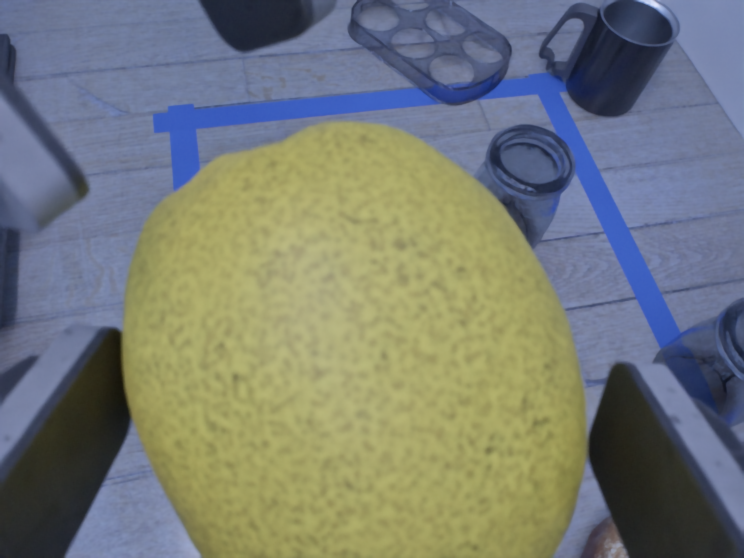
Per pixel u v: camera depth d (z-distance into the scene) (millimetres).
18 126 57
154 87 540
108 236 462
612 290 476
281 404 71
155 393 81
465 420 74
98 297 437
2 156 56
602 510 393
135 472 380
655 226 511
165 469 83
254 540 78
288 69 565
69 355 84
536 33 621
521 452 78
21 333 418
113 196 480
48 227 461
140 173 493
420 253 76
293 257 75
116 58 554
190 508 82
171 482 83
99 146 503
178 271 80
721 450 77
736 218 523
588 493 398
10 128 56
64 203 62
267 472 74
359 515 72
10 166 57
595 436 101
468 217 82
